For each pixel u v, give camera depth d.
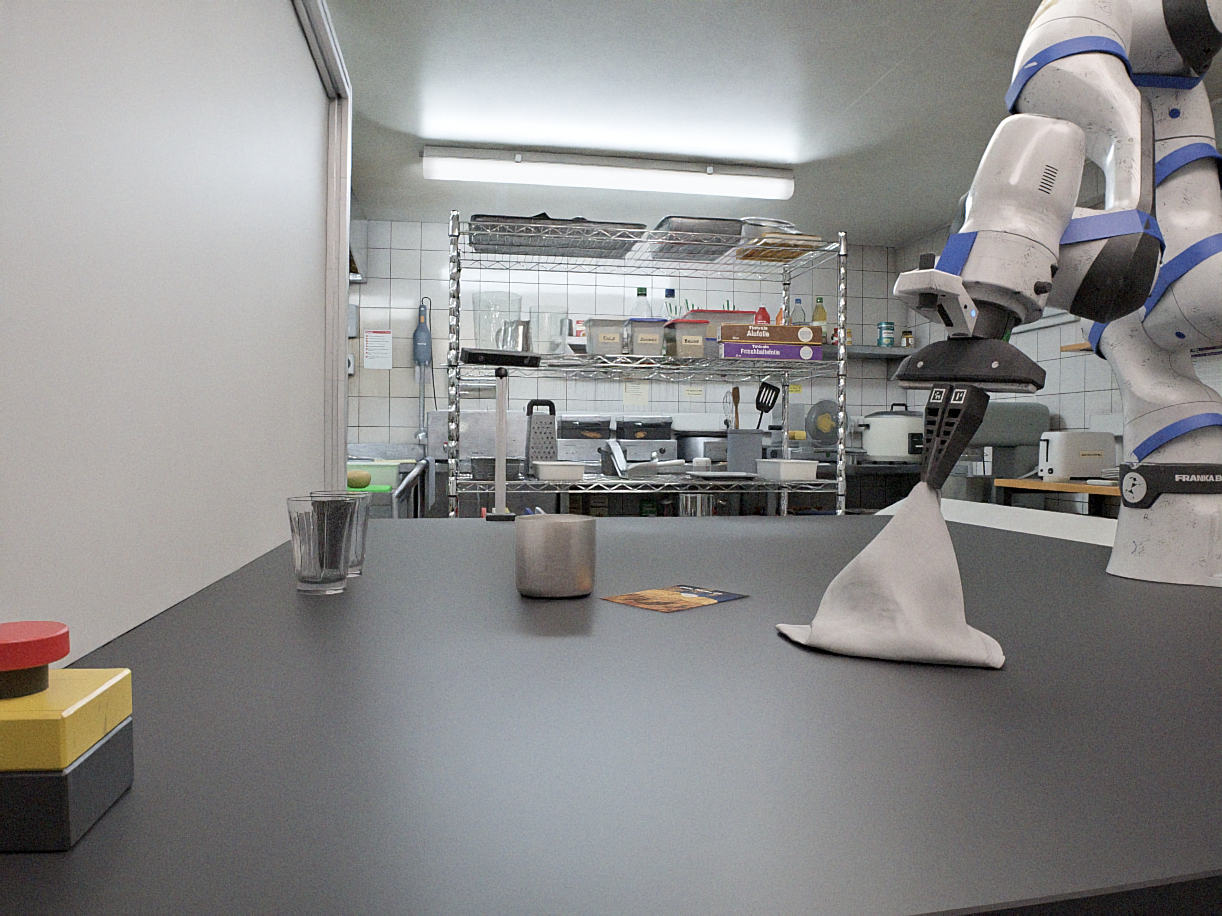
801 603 0.820
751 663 0.592
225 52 0.910
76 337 0.568
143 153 0.682
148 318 0.704
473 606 0.792
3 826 0.295
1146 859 0.301
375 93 2.791
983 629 0.702
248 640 0.642
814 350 2.528
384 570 1.008
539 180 3.394
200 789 0.362
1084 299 0.732
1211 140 0.931
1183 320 0.918
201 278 0.849
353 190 3.891
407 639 0.655
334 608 0.773
